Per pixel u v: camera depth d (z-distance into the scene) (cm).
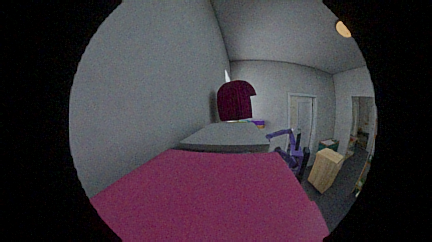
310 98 181.9
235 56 170.9
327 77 139.3
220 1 40.3
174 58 19.2
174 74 20.3
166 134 18.1
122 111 8.2
